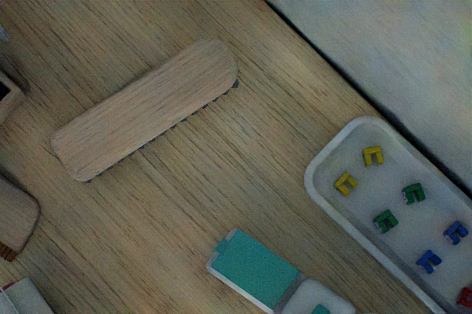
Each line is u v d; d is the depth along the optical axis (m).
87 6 0.859
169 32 0.855
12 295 0.752
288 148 0.835
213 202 0.824
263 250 0.771
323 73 0.849
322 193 0.820
